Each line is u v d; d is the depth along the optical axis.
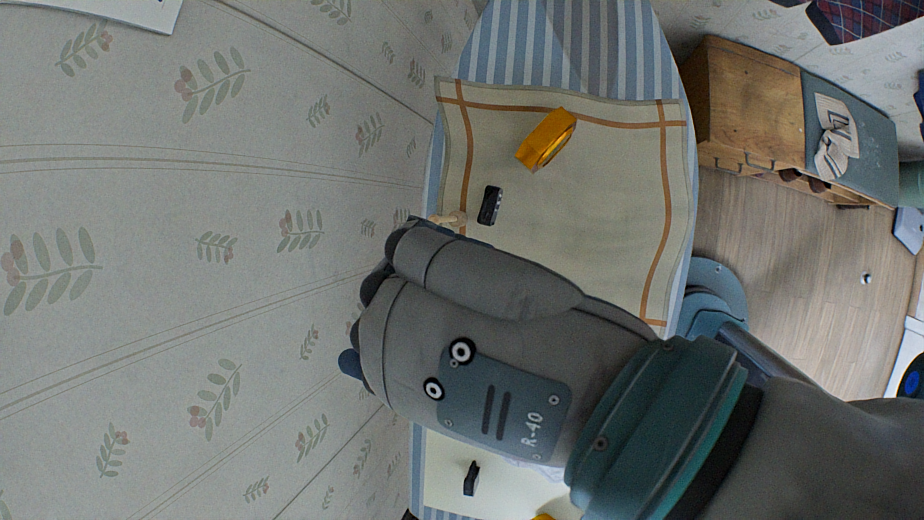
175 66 0.160
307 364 0.386
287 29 0.255
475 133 0.431
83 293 0.125
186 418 0.211
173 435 0.195
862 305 0.933
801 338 1.057
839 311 0.982
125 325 0.159
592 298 0.102
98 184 0.127
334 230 0.413
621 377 0.080
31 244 0.083
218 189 0.233
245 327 0.283
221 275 0.250
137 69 0.131
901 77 0.289
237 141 0.242
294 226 0.339
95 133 0.116
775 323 1.087
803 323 1.047
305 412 0.385
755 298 1.101
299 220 0.345
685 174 0.376
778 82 0.608
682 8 0.589
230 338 0.265
